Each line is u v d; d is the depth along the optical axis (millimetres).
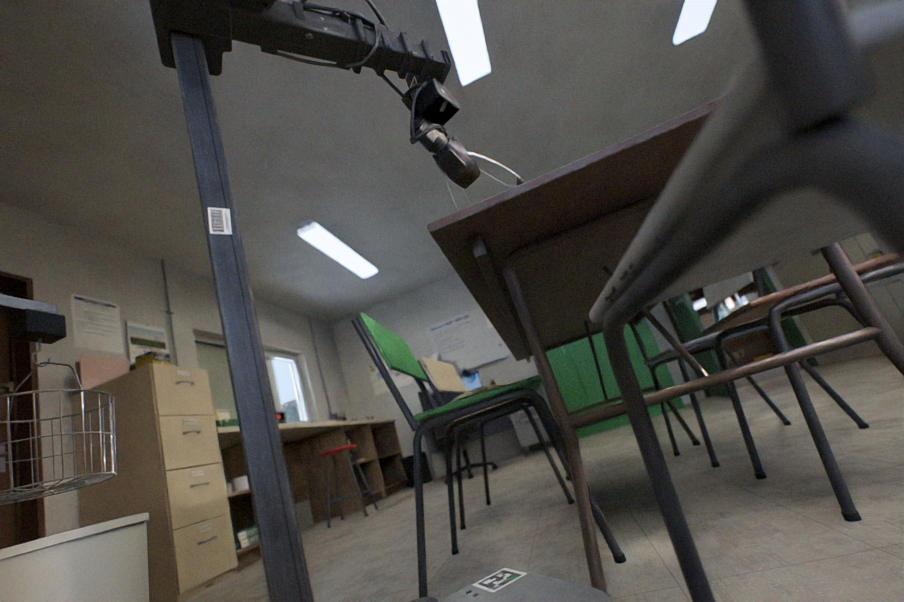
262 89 2290
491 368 5224
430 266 5144
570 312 1610
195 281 3741
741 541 805
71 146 2288
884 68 150
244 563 2558
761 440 1622
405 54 685
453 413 1030
